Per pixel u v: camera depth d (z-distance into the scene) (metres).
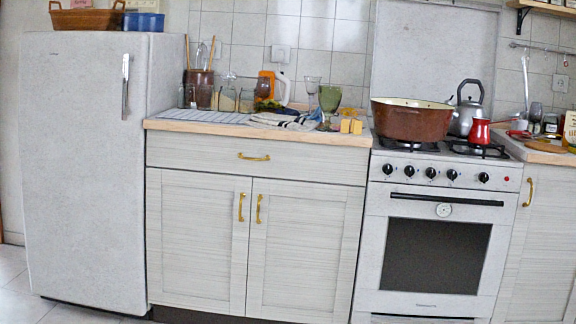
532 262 1.901
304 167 1.899
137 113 1.895
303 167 1.900
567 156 1.775
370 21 2.338
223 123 1.909
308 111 2.343
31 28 2.492
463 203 1.791
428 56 2.294
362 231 1.951
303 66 2.408
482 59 2.273
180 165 1.941
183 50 2.305
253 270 2.000
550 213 1.855
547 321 1.940
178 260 2.030
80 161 1.955
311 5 2.348
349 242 1.941
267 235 1.973
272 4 2.362
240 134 1.864
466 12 2.248
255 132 1.857
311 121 1.965
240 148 1.907
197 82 2.309
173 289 2.060
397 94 2.333
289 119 1.894
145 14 1.969
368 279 1.941
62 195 1.992
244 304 2.034
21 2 2.469
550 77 2.303
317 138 1.841
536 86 2.319
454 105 2.149
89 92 1.895
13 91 2.571
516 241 1.882
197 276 2.037
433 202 1.859
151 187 1.970
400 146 1.968
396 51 2.304
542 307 1.935
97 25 1.996
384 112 1.872
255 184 1.929
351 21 2.346
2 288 2.236
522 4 2.074
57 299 2.185
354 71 2.391
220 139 1.907
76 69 1.882
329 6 2.341
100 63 1.869
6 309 2.056
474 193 1.838
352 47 2.370
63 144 1.948
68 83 1.896
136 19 1.969
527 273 1.911
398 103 2.109
